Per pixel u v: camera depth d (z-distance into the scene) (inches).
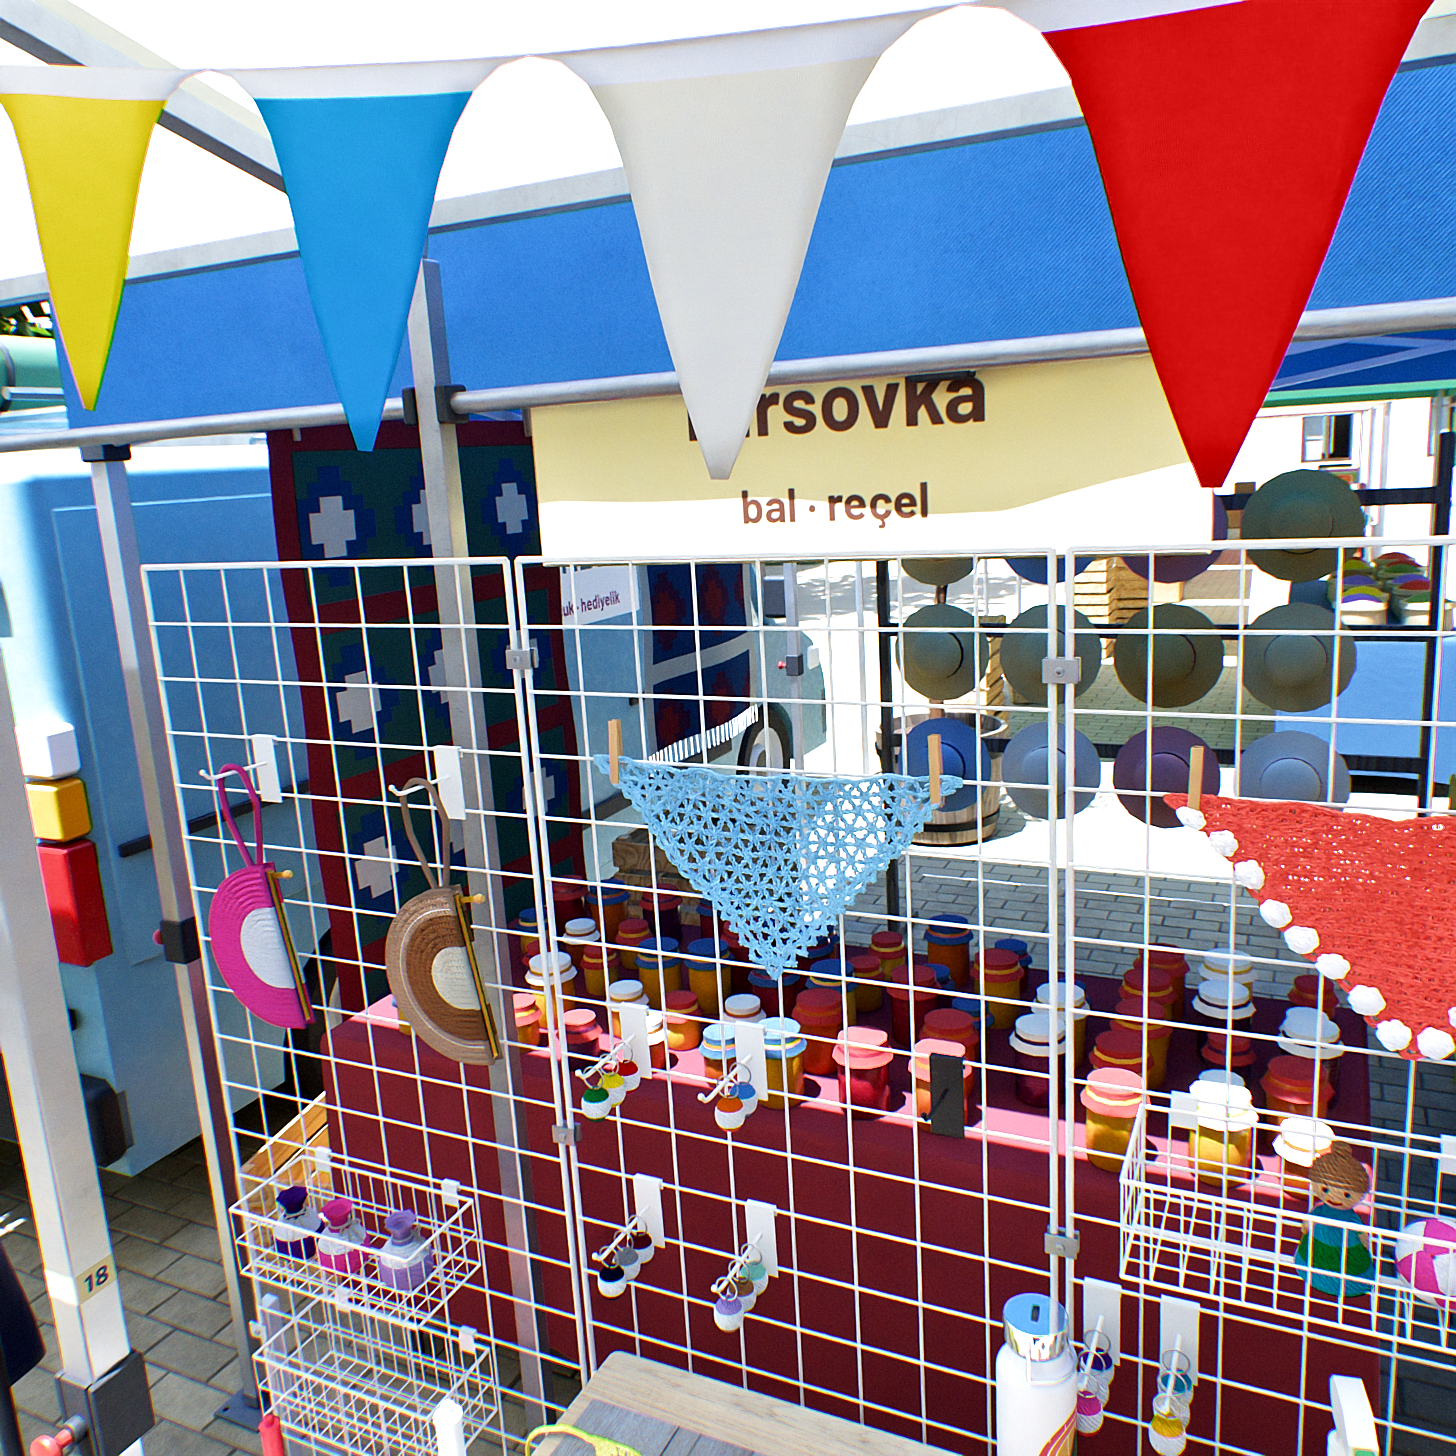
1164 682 151.00
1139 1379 49.77
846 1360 78.22
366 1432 93.74
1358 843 41.32
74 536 103.80
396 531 105.90
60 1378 43.24
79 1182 41.92
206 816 116.69
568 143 49.51
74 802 104.96
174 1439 94.20
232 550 118.75
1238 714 42.67
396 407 58.37
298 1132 120.31
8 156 52.96
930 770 47.66
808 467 61.54
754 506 63.26
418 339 56.82
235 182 54.72
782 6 39.15
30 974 40.02
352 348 29.35
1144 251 21.46
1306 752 149.72
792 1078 78.89
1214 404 21.54
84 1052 110.83
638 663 52.85
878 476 60.07
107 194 31.71
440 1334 67.01
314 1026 131.60
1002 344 45.84
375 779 104.31
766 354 24.92
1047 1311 44.61
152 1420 44.65
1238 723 42.74
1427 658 143.03
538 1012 89.36
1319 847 42.02
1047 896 195.14
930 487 59.07
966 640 164.46
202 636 115.99
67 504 103.45
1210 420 21.63
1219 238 20.95
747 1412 54.49
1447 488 138.45
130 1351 44.05
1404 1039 42.02
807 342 57.92
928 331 55.16
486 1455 90.86
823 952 93.64
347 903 102.15
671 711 153.35
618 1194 83.87
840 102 23.19
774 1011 89.24
